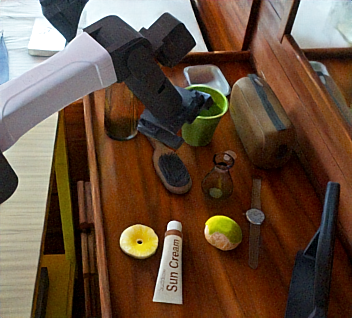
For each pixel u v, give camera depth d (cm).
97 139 111.0
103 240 88.7
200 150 111.9
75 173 162.6
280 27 114.1
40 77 60.3
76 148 154.3
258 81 111.3
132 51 63.5
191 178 105.5
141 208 98.4
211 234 89.1
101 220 91.7
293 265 92.6
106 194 100.0
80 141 152.4
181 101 77.2
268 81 128.6
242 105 109.7
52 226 177.5
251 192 104.5
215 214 99.2
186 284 87.4
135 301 84.2
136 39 63.5
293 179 108.5
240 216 99.5
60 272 166.2
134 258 90.1
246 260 92.3
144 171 105.5
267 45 127.6
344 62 90.4
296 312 84.6
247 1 134.0
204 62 137.1
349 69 89.0
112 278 86.8
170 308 83.9
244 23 137.4
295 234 97.8
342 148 95.2
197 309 84.3
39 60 157.0
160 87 74.2
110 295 84.5
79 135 149.9
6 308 79.7
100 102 120.2
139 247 91.0
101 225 90.9
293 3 107.4
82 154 156.7
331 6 93.6
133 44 63.7
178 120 76.1
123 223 95.3
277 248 95.0
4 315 78.8
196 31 160.5
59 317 155.3
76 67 61.2
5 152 103.3
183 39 71.3
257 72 135.7
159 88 74.2
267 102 107.7
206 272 89.6
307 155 109.8
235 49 146.4
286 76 117.6
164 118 77.0
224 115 121.7
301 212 102.0
